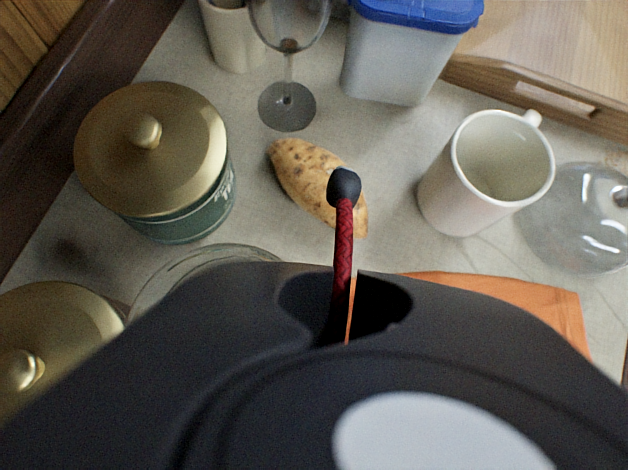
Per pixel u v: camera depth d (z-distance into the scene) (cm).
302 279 9.3
